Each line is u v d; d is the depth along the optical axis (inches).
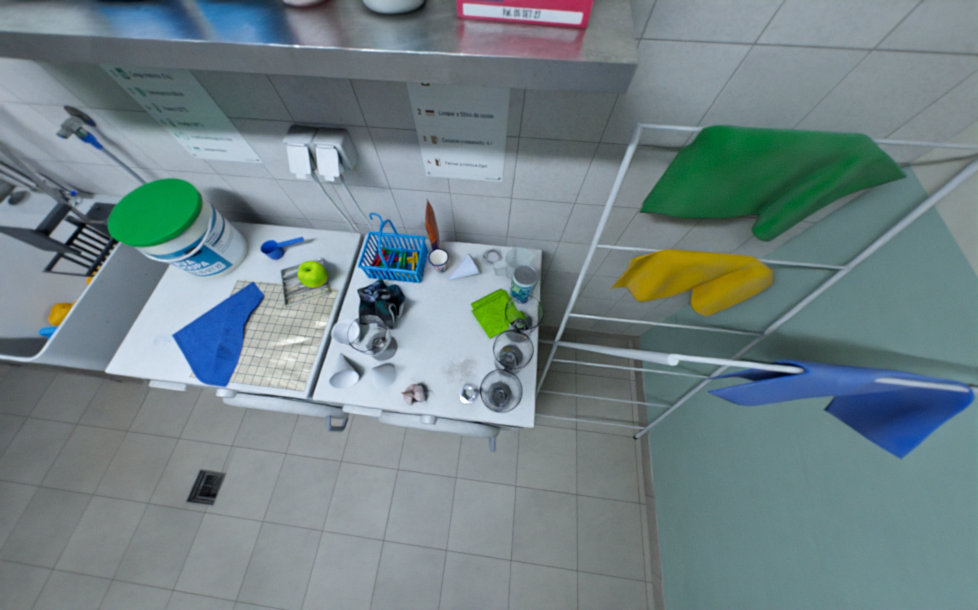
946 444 20.28
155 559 52.66
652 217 32.32
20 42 14.21
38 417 62.48
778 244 33.76
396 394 30.26
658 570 48.92
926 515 20.83
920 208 21.67
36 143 33.31
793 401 30.65
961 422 19.74
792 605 28.70
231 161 32.26
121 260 37.14
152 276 40.84
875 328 24.70
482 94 22.72
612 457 57.78
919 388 14.66
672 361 13.70
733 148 19.91
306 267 32.71
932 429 13.62
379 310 31.69
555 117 23.73
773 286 34.25
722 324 41.27
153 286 41.13
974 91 19.03
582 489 55.77
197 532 54.11
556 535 53.07
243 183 35.22
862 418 16.61
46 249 34.29
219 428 61.05
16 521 55.25
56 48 14.26
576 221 34.32
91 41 13.78
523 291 31.45
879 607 22.69
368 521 54.34
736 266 26.63
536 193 31.19
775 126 22.37
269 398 37.79
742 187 22.70
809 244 30.74
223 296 35.00
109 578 51.73
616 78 12.59
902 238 23.63
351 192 34.40
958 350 20.19
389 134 26.93
